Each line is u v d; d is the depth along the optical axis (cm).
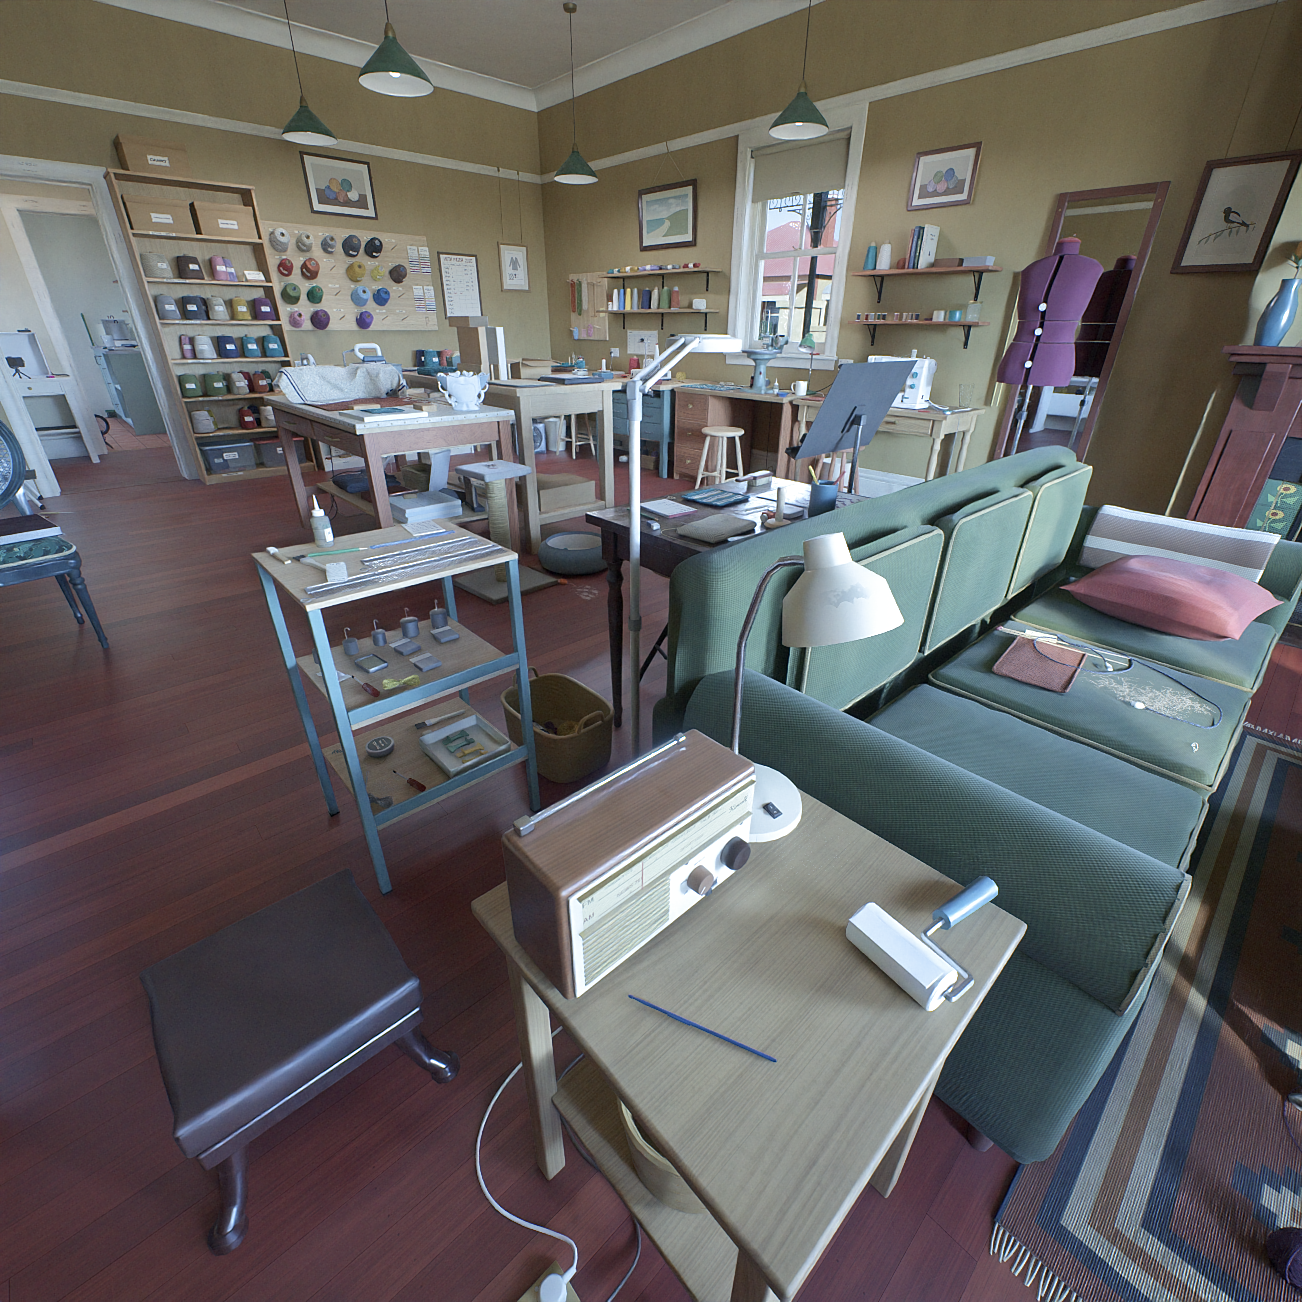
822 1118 52.1
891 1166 91.7
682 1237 74.7
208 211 452.8
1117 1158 99.7
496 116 588.2
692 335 157.4
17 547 225.4
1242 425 283.4
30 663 241.1
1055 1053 77.6
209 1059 88.3
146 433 729.8
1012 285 369.6
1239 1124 104.0
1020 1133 85.5
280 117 484.7
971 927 69.0
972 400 404.6
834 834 81.6
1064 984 73.9
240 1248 89.2
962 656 162.0
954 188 374.9
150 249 459.0
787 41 420.2
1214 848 160.1
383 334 587.1
